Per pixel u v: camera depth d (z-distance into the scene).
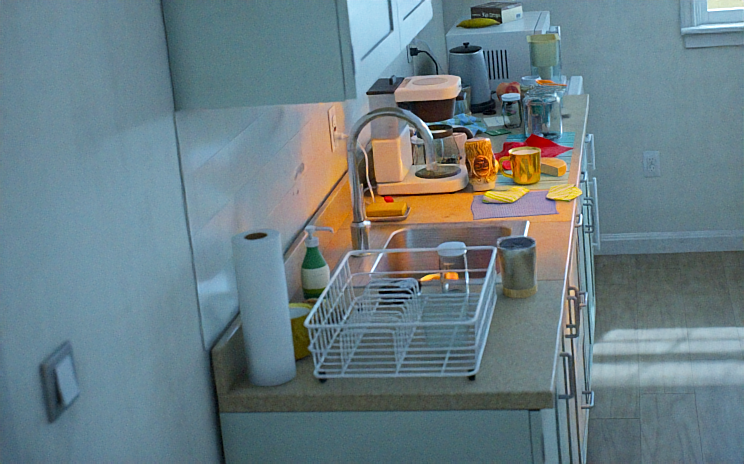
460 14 5.577
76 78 1.909
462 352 2.493
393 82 3.596
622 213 5.647
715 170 5.540
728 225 5.582
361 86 2.282
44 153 1.793
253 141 2.746
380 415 2.353
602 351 4.672
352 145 3.058
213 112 2.499
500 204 3.427
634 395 4.298
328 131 3.410
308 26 2.230
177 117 2.303
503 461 2.333
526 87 4.332
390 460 2.369
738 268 5.372
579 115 4.357
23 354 1.702
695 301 5.060
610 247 5.675
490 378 2.365
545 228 3.196
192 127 2.378
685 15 5.406
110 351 1.976
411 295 2.755
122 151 2.063
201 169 2.414
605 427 4.094
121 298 2.028
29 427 1.708
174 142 2.295
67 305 1.839
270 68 2.257
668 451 3.905
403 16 2.774
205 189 2.430
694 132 5.520
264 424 2.396
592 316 4.591
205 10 2.254
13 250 1.691
